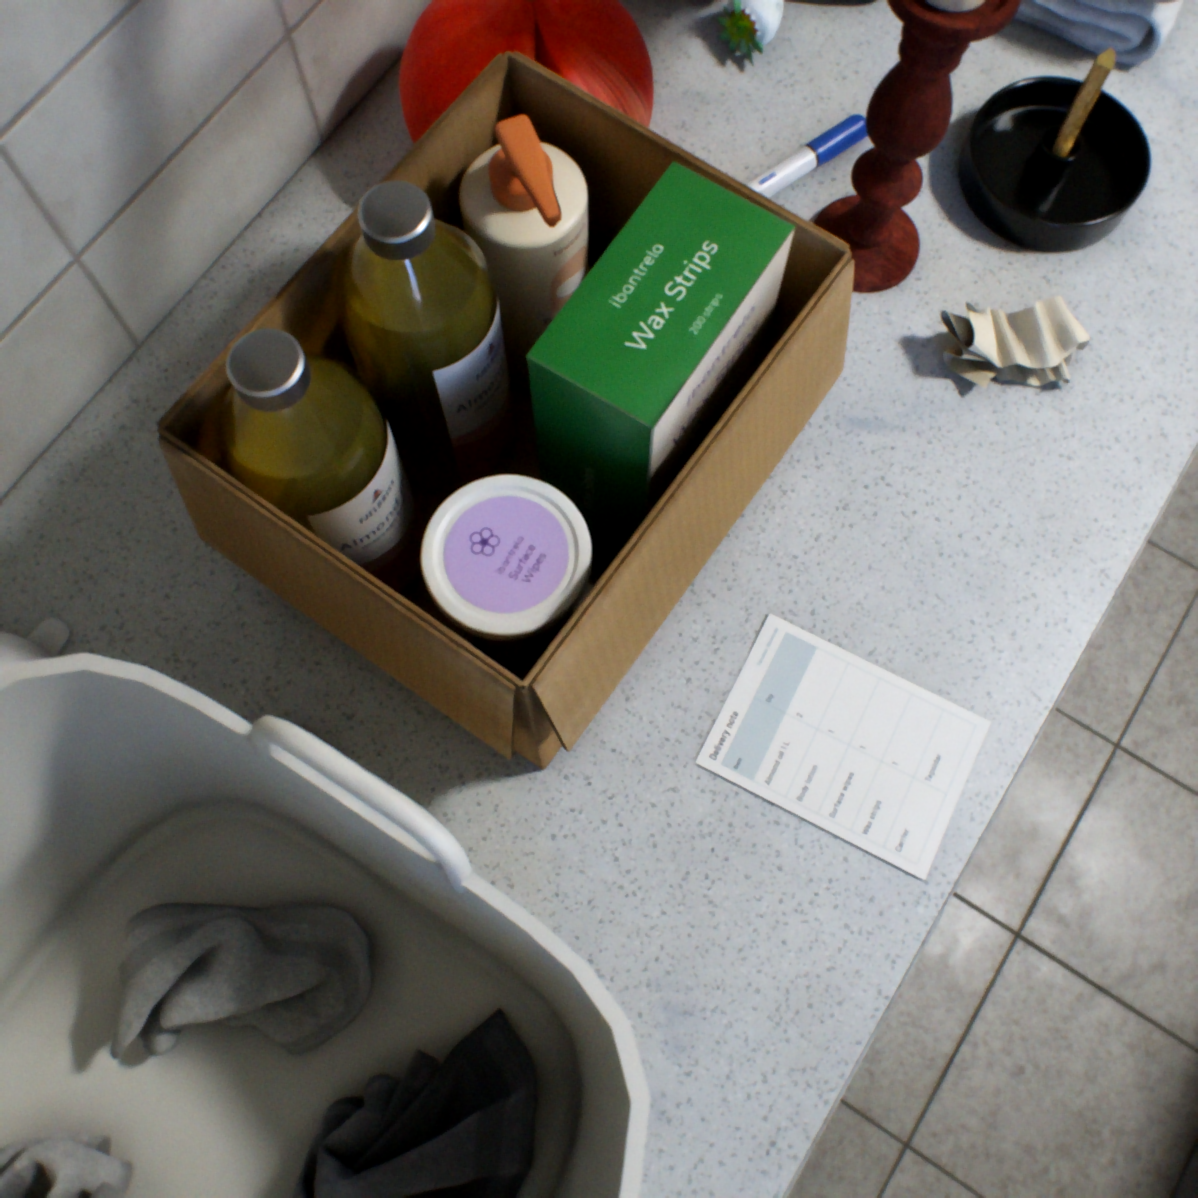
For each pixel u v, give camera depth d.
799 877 0.685
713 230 0.566
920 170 0.752
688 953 0.671
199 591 0.739
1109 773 1.615
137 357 0.792
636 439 0.554
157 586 0.740
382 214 0.543
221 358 0.577
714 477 0.584
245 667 0.723
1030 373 0.791
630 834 0.692
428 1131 0.624
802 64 0.875
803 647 0.728
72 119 0.640
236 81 0.735
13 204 0.637
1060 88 0.838
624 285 0.556
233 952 0.615
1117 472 0.770
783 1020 0.660
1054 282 0.816
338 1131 0.598
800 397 0.636
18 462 0.751
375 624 0.570
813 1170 1.453
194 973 0.613
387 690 0.719
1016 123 0.849
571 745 0.607
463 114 0.631
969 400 0.786
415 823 0.447
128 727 0.569
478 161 0.646
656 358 0.543
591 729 0.712
